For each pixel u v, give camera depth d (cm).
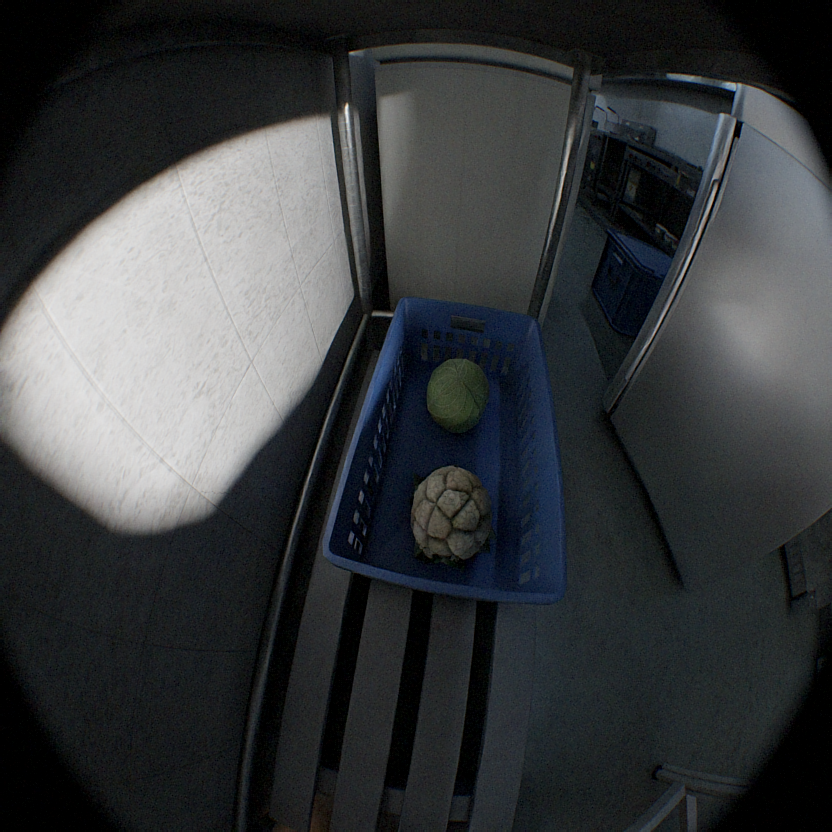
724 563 31.7
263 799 25.1
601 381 89.7
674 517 50.3
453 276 83.7
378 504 57.6
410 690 44.6
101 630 10.6
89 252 10.2
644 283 86.5
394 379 64.1
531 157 52.9
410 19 25.3
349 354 73.0
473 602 46.6
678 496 49.1
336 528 36.8
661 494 55.4
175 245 20.8
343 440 78.8
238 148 25.4
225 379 33.8
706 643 34.7
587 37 17.8
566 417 81.3
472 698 42.9
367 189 79.9
